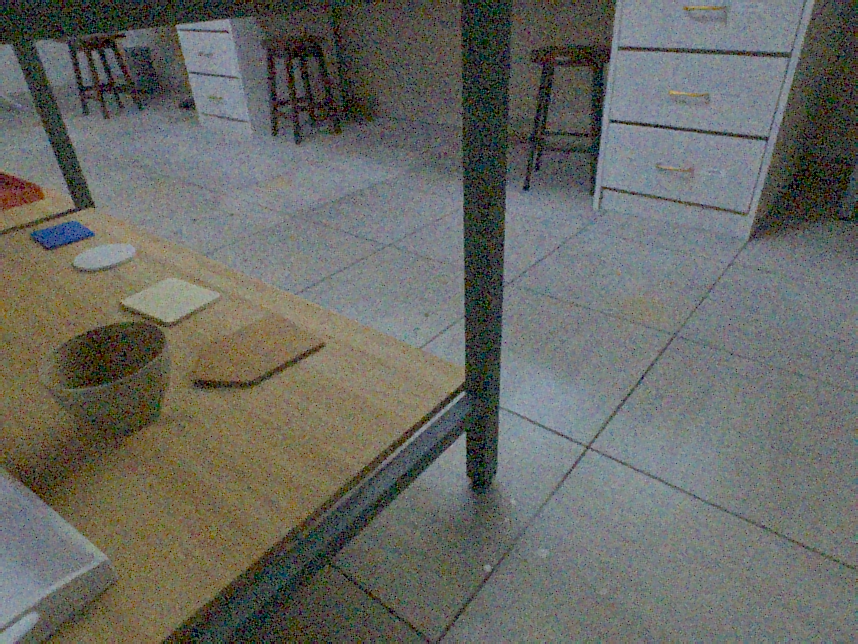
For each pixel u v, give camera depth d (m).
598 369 1.228
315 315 1.049
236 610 0.589
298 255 1.790
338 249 1.814
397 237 1.871
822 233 1.748
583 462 1.005
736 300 1.441
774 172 1.715
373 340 0.970
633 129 1.791
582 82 2.561
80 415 0.749
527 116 2.805
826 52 1.781
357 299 1.536
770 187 1.744
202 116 3.329
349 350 0.948
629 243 1.751
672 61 1.638
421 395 0.840
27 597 0.588
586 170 2.362
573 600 0.791
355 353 0.940
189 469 0.736
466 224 0.723
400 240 1.851
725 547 0.850
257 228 1.993
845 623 0.747
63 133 1.496
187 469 0.736
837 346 1.258
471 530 0.897
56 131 1.482
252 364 0.911
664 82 1.675
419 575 0.835
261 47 2.961
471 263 0.747
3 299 1.160
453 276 1.622
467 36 0.607
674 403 1.125
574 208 2.014
